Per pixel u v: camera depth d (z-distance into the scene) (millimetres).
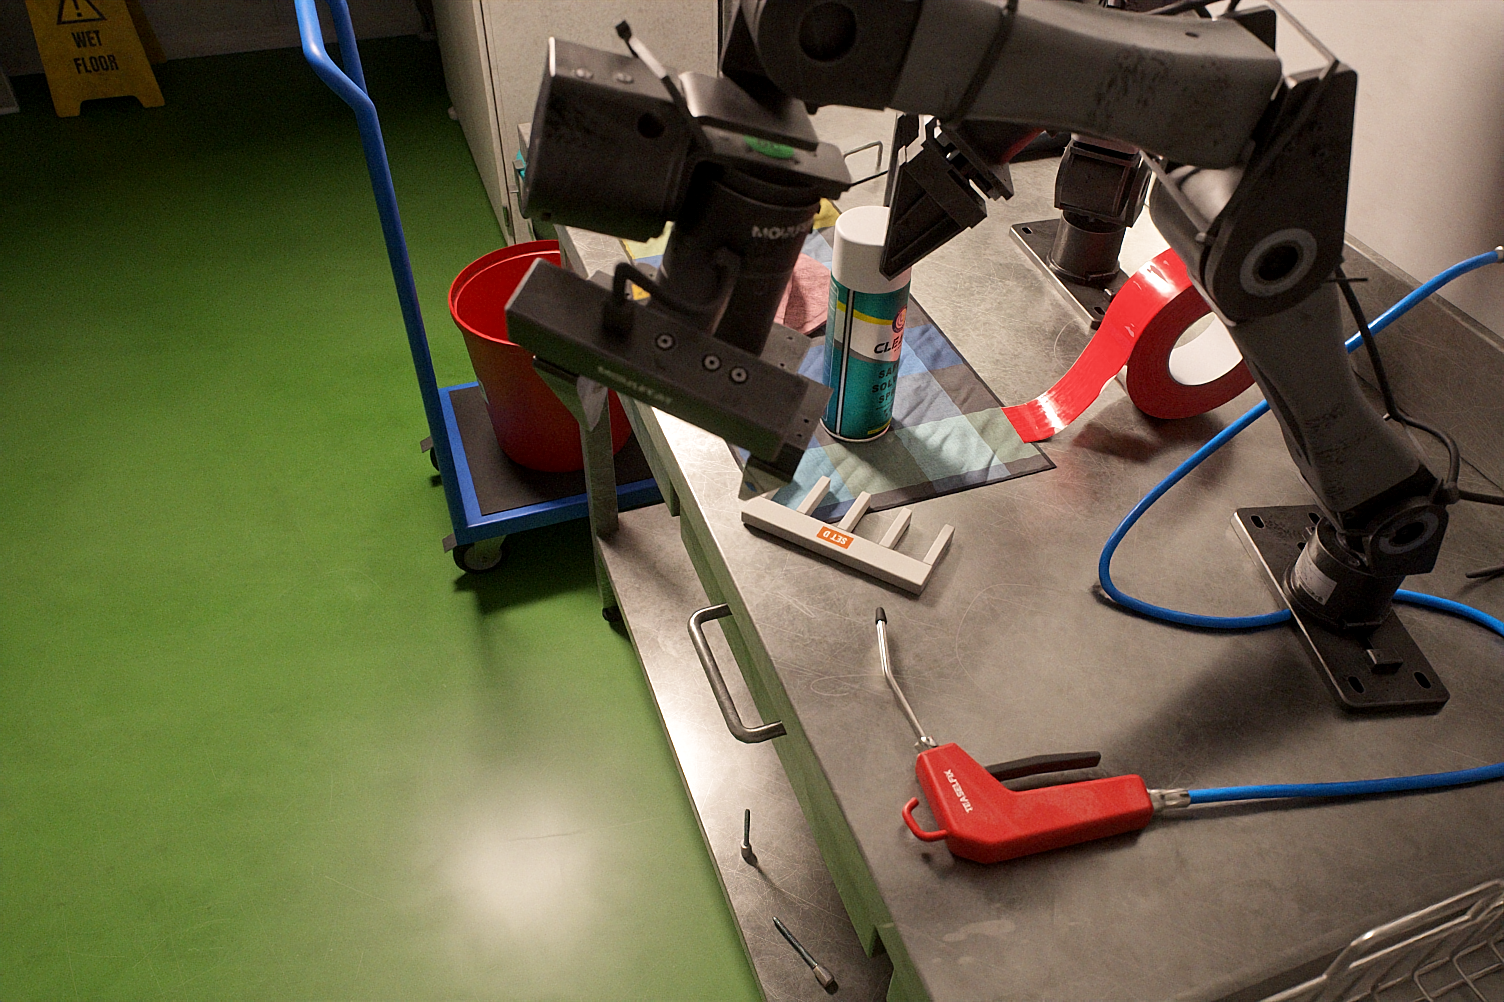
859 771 686
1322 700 735
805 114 484
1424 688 732
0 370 2383
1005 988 590
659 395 446
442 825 1620
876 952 780
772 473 549
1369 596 744
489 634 1884
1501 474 890
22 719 1736
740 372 443
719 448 908
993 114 463
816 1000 1233
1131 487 885
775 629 768
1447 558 836
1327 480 662
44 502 2091
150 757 1691
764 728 836
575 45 461
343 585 1957
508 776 1683
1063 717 720
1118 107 468
